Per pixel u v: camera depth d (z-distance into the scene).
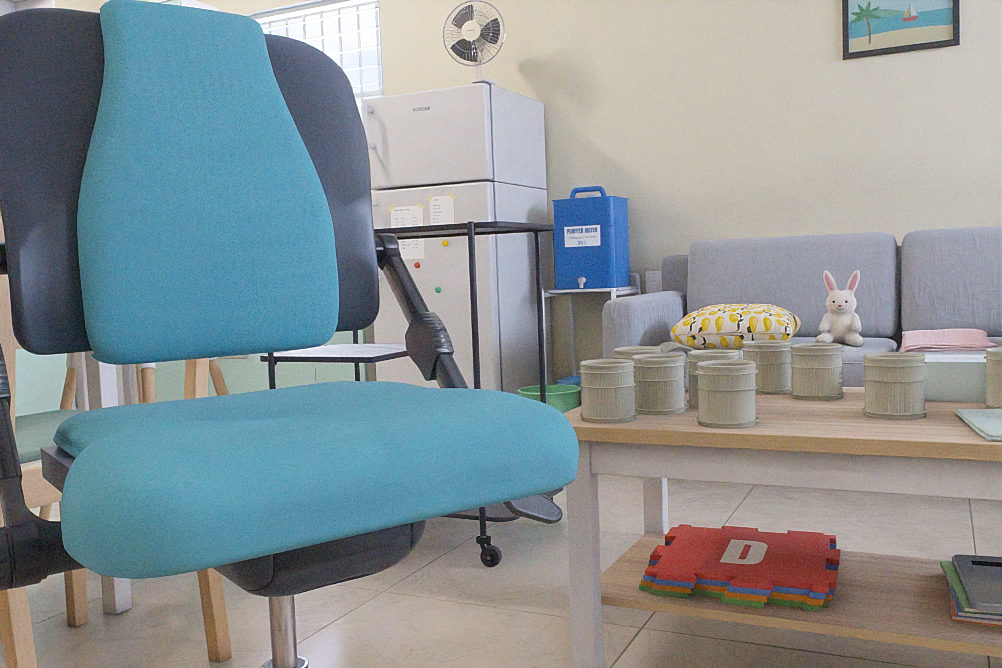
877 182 3.422
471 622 1.855
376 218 3.692
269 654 1.736
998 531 2.318
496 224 2.145
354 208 1.212
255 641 1.801
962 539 2.265
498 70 4.058
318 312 1.143
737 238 3.662
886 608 1.480
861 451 1.308
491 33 3.750
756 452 1.416
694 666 1.613
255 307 1.091
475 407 0.906
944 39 3.283
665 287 3.654
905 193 3.383
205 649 1.771
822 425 1.419
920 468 1.316
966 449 1.249
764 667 1.598
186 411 0.960
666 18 3.716
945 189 3.325
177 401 1.047
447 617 1.886
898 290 3.274
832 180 3.490
